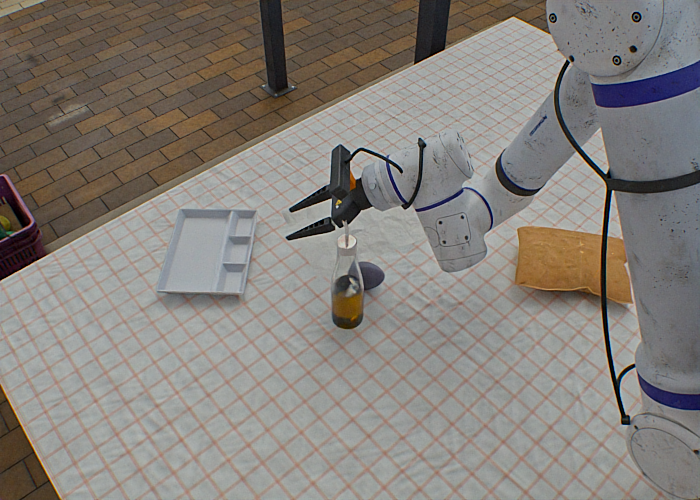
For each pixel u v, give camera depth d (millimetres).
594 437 1016
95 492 935
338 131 1579
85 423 1015
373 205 1117
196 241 1299
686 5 566
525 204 1169
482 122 1619
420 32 2087
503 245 1317
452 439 1013
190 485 950
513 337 1155
